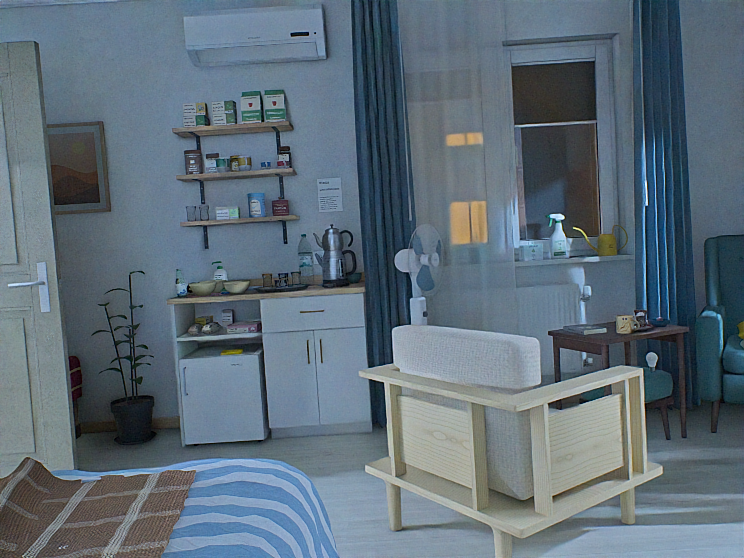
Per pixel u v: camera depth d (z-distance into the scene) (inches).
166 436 161.64
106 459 146.83
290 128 161.94
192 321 164.30
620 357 168.32
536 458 82.85
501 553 83.55
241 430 149.35
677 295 155.72
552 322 163.89
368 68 152.64
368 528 103.76
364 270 154.65
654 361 135.71
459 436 88.23
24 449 118.74
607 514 103.58
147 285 167.35
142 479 51.52
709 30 163.43
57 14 163.36
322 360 148.95
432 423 92.48
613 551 91.97
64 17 163.40
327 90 164.38
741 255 157.00
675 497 108.39
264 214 160.98
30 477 50.31
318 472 129.95
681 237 152.32
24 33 163.64
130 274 159.45
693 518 100.56
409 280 156.44
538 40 165.52
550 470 82.12
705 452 128.05
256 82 164.28
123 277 167.23
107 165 165.55
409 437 96.96
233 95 164.48
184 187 165.86
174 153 165.35
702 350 137.59
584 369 168.52
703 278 167.09
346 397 150.67
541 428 81.78
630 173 165.53
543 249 169.96
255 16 155.08
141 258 166.94
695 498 107.58
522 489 84.87
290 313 149.53
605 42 167.67
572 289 163.39
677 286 155.47
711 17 163.24
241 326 152.26
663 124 152.62
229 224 166.40
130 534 41.71
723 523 98.42
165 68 164.10
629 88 164.28
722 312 147.27
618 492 90.48
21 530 42.86
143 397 164.41
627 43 163.63
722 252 159.02
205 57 158.80
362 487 120.77
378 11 150.69
